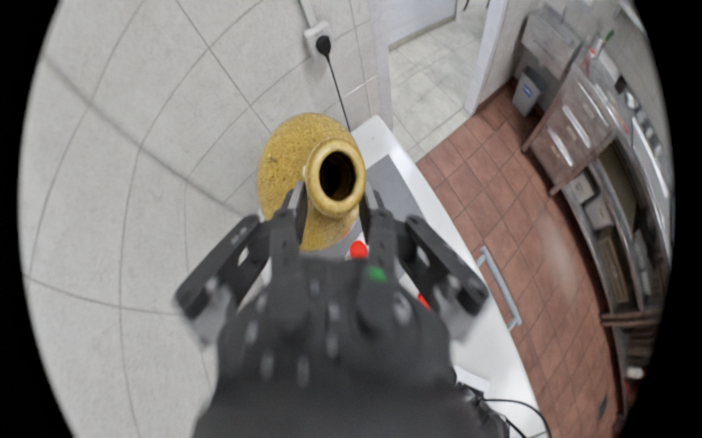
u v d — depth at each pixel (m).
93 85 0.138
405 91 1.746
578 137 0.615
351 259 0.079
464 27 1.890
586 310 0.646
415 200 0.532
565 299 0.785
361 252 0.275
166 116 0.349
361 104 0.757
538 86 1.088
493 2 0.688
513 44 0.966
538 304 0.884
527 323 0.880
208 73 0.366
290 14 0.387
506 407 0.276
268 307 0.057
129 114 0.260
